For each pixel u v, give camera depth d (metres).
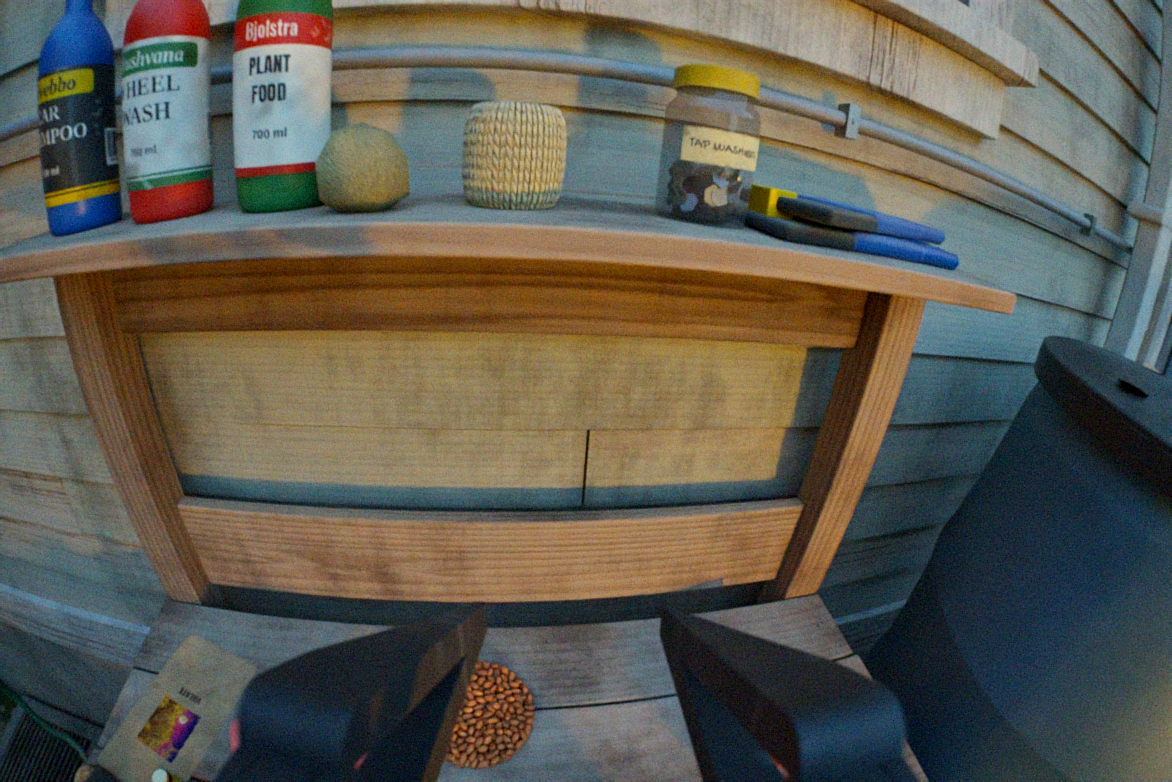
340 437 0.553
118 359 0.373
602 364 0.564
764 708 0.068
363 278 0.409
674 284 0.458
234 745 0.353
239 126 0.259
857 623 0.888
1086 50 0.448
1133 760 0.212
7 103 0.275
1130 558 0.264
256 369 0.495
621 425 0.595
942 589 0.516
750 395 0.611
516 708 0.469
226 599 0.569
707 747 0.089
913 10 0.369
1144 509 0.261
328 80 0.286
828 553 0.622
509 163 0.301
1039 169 0.532
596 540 0.581
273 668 0.063
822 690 0.066
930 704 0.466
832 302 0.492
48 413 0.456
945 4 0.366
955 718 0.418
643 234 0.284
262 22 0.229
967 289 0.337
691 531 0.601
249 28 0.229
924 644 0.520
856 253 0.346
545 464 0.609
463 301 0.434
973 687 0.402
